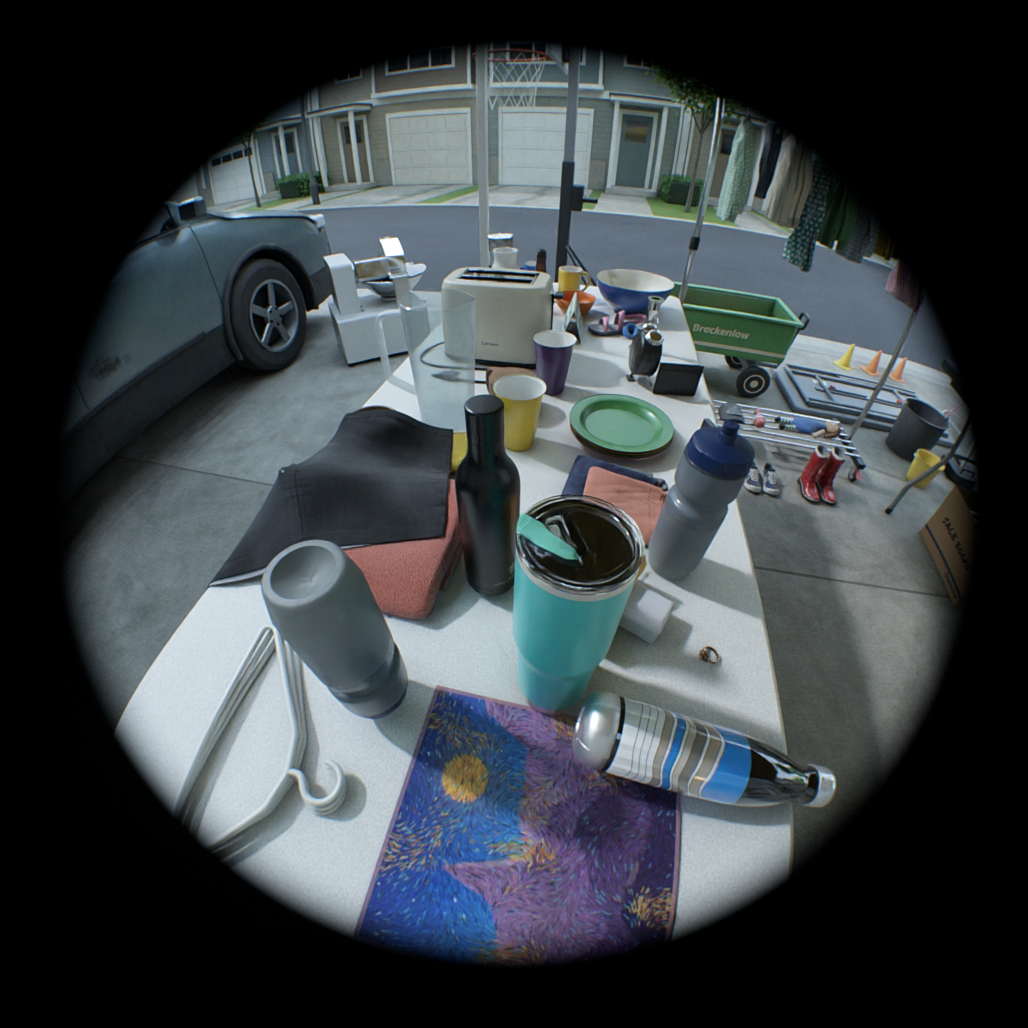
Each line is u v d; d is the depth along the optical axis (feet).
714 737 1.116
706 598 1.730
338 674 0.990
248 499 5.563
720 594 1.744
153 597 4.342
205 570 4.661
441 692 1.425
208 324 6.240
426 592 1.607
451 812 1.154
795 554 4.985
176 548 4.887
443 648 1.556
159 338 5.391
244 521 5.258
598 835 1.112
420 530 1.761
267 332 7.703
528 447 2.454
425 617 1.616
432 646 1.561
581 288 4.819
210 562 4.751
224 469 6.035
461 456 2.314
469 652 1.547
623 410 2.692
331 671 0.974
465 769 1.246
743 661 1.520
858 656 3.955
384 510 1.824
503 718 1.365
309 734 1.308
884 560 4.900
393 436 2.230
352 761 1.256
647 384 3.088
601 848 1.086
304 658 0.938
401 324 8.386
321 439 6.597
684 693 1.436
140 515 5.292
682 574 1.738
